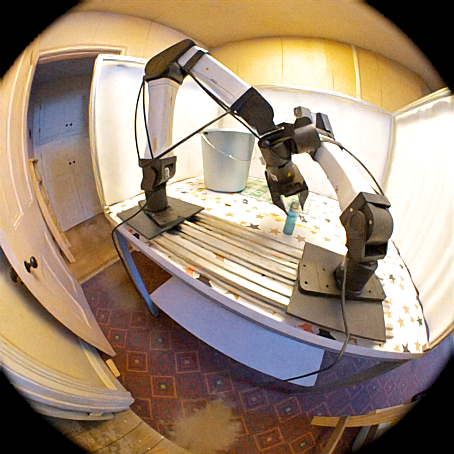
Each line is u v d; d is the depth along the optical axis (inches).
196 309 31.62
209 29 27.50
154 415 12.03
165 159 12.43
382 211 5.47
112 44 14.37
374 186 22.46
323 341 6.40
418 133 6.19
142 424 8.70
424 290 4.86
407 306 5.47
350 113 19.09
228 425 12.08
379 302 6.02
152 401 15.32
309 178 31.71
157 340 30.18
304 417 10.82
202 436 8.97
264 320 8.40
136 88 15.73
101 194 17.84
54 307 11.27
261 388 20.50
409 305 5.42
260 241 13.21
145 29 17.52
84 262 48.55
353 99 16.33
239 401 17.85
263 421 12.37
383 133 16.12
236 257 11.98
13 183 7.28
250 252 11.78
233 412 15.27
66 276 27.50
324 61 26.50
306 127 8.65
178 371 23.82
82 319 20.91
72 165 59.10
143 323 33.67
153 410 13.20
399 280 8.40
